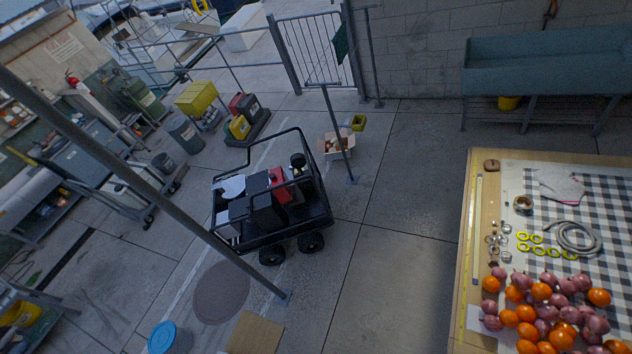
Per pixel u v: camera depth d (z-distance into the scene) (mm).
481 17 2795
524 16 2660
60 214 4361
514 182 1835
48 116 965
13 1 3804
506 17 2718
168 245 3480
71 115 4296
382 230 2757
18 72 4110
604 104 2898
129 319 2981
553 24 2626
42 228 4268
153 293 3098
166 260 3338
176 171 4174
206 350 2538
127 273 3393
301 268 2761
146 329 2848
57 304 3025
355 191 3147
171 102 6072
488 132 3111
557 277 1448
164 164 4025
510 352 1322
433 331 2122
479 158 2025
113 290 3293
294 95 4776
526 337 1288
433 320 2166
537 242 1567
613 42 2496
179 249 3385
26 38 4143
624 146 2566
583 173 1738
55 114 978
